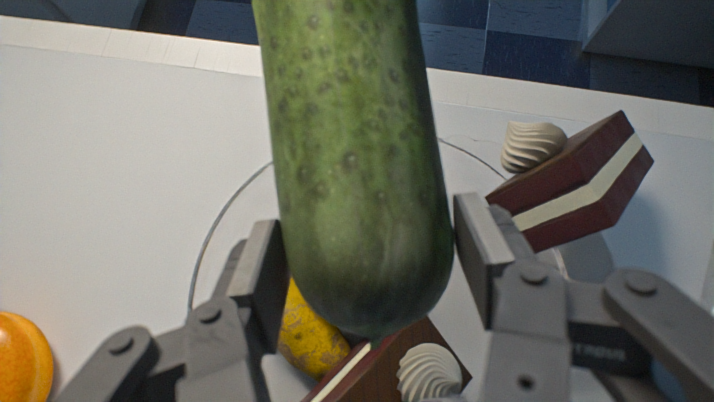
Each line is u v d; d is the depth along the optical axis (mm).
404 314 112
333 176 108
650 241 296
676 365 65
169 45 363
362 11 112
